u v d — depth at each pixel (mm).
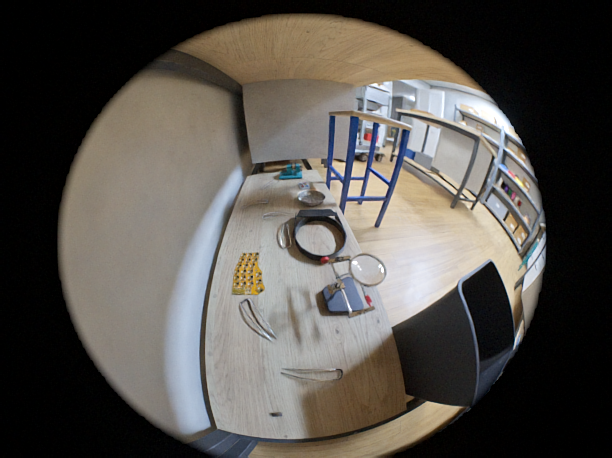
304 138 711
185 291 276
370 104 1004
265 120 597
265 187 683
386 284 505
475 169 590
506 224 700
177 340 191
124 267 117
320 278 364
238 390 172
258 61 176
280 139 700
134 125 73
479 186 729
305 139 716
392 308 437
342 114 360
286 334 271
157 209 206
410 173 1431
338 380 196
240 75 266
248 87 416
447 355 101
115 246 101
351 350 241
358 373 202
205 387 183
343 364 220
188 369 173
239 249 431
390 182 531
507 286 297
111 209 89
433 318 161
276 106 540
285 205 582
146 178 161
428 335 163
